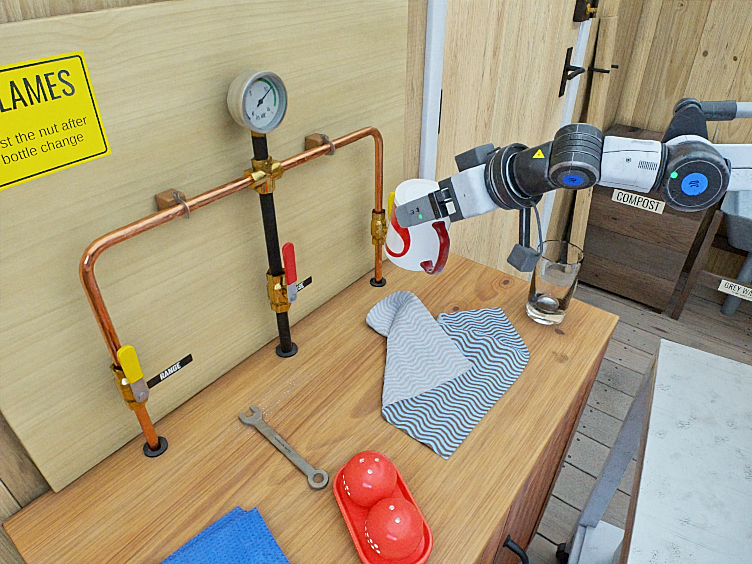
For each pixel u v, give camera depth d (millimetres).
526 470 615
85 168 480
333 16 665
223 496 586
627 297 2190
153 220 517
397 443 650
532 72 1337
